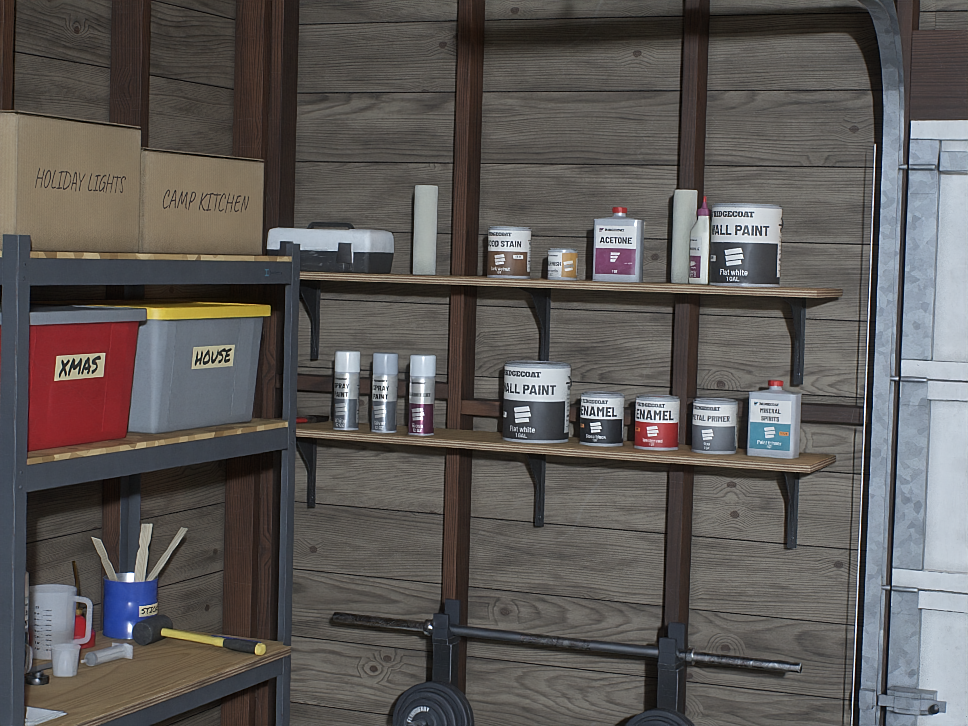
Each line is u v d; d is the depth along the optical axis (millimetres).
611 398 4710
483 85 5088
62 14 4501
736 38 4818
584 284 4619
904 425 4554
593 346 4998
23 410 3531
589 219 4988
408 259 5192
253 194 4386
